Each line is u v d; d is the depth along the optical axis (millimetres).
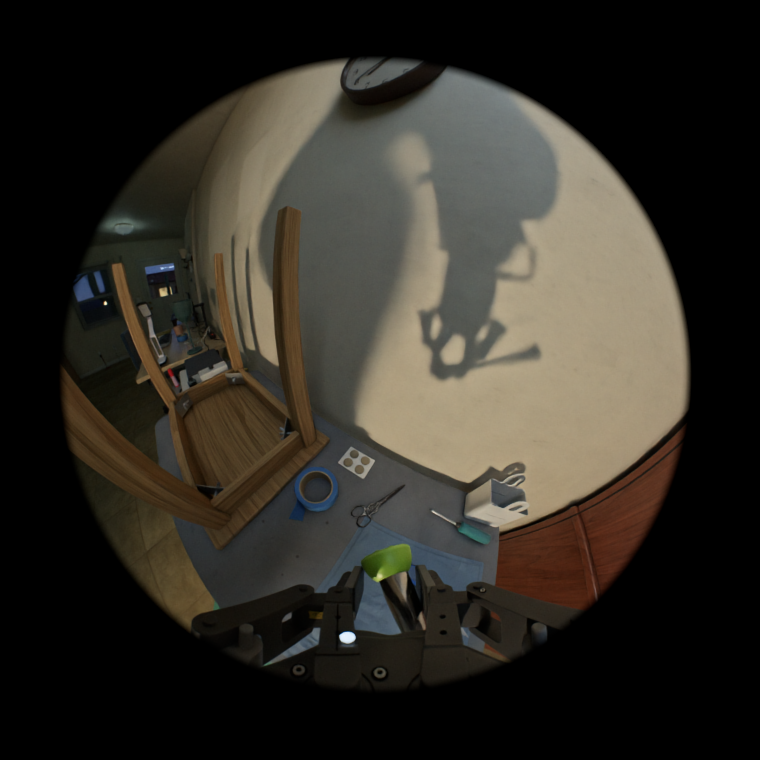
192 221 700
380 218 213
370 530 264
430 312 256
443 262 208
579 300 115
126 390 723
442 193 149
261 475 272
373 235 235
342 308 340
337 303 341
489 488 269
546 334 167
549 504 249
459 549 222
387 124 95
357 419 487
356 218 230
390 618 103
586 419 155
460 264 197
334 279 316
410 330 289
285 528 228
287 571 153
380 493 347
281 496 287
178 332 849
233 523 183
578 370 149
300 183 223
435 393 318
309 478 334
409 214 191
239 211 356
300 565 171
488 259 172
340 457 421
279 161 197
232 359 502
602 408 129
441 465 399
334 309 352
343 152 154
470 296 212
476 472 348
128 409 602
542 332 170
